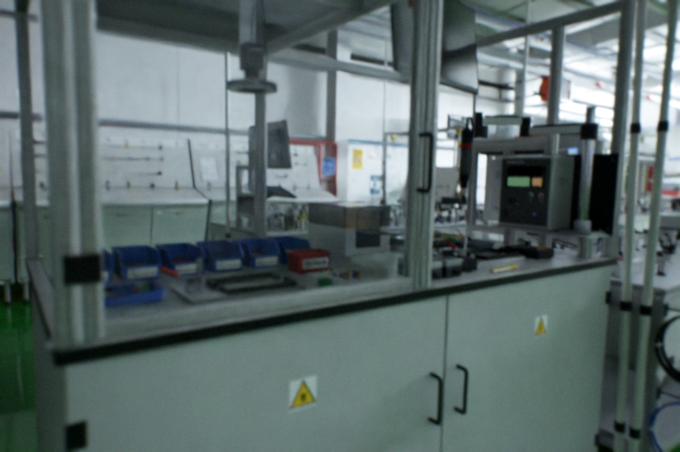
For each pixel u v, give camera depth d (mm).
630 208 1877
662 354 1849
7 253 4439
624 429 1941
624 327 1913
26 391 2807
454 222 4305
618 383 1941
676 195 9492
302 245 1644
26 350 3445
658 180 1794
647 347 1945
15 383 2910
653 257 1823
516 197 1994
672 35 1739
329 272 1343
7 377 2991
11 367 3144
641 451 1965
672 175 10894
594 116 1793
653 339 1911
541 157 1900
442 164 11634
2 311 4380
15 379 2965
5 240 4390
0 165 4713
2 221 4320
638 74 1835
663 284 1950
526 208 1958
